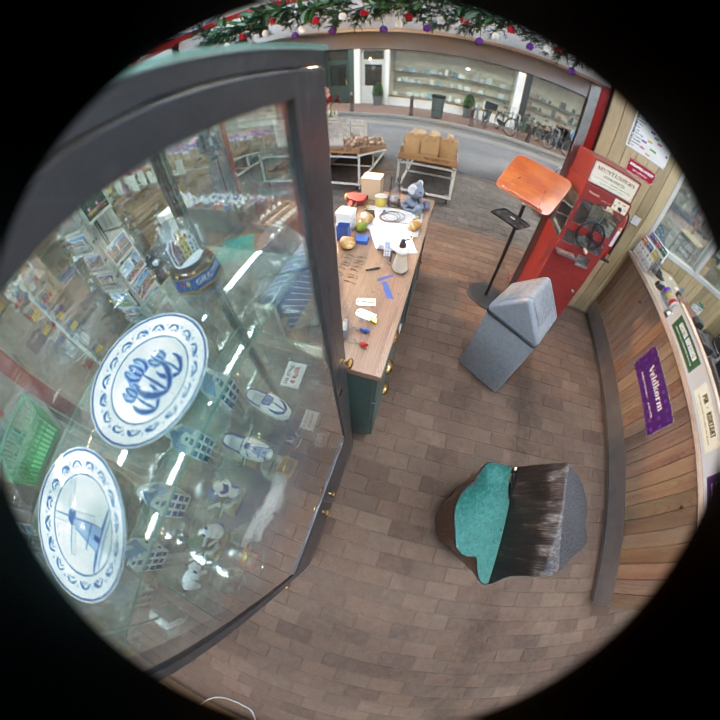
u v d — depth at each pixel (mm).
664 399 1100
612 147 1051
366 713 775
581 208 1466
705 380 749
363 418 1443
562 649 868
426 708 776
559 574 1196
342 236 1379
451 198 3521
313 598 1236
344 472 1647
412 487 1591
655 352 1259
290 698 829
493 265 2693
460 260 2709
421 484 1599
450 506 1193
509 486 1168
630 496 1159
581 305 2325
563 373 1991
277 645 1052
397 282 1228
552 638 942
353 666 991
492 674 875
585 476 1534
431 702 802
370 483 1610
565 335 2207
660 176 955
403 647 1058
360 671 970
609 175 1028
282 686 881
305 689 880
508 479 1166
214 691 780
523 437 1728
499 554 972
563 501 836
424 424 1805
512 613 1107
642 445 1211
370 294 1187
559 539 759
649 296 1362
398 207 1615
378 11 674
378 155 4548
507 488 1143
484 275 2594
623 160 1073
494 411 1839
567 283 1816
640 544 883
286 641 1072
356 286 1214
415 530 1452
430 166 2924
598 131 1038
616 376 1689
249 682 871
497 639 1021
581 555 1237
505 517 1072
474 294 2428
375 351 1032
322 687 896
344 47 1120
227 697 769
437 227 3048
